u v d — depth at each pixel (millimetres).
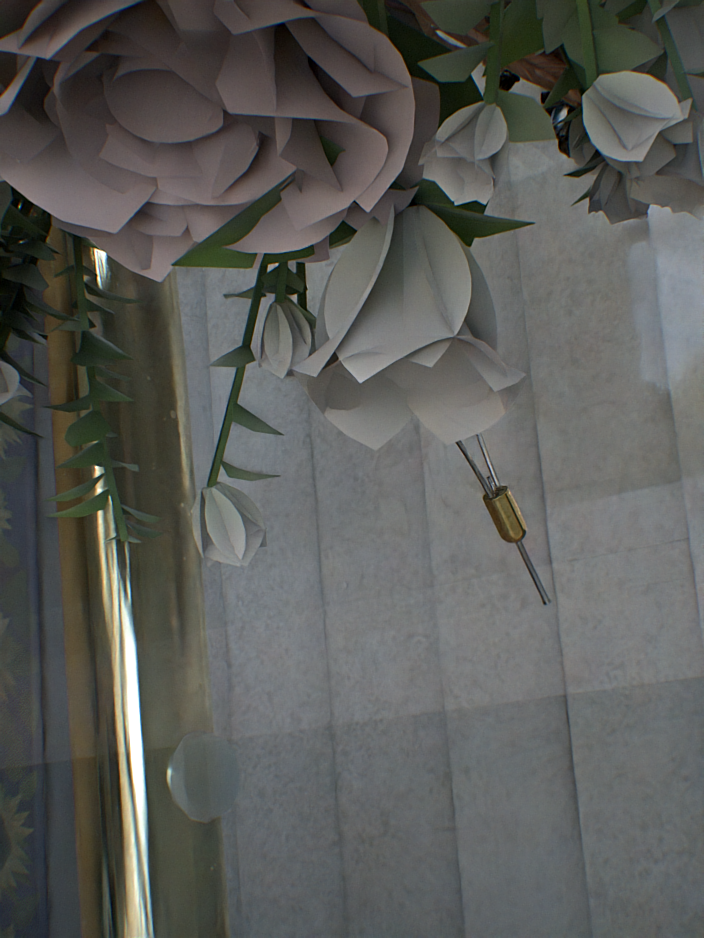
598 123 178
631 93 176
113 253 216
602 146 176
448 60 175
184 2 160
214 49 171
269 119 184
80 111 193
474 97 207
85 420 246
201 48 168
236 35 175
